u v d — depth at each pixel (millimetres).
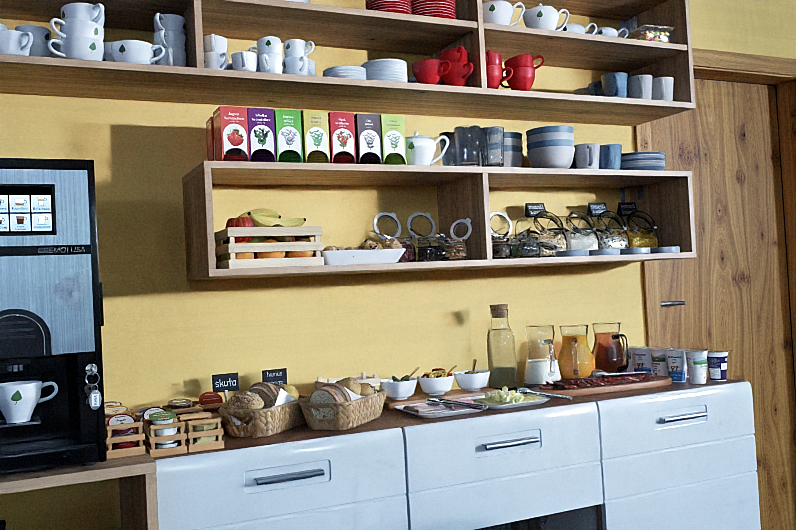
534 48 2614
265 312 2367
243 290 2342
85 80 2011
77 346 1628
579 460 2225
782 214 3475
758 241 3406
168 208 2261
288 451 1876
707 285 3270
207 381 2286
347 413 2006
